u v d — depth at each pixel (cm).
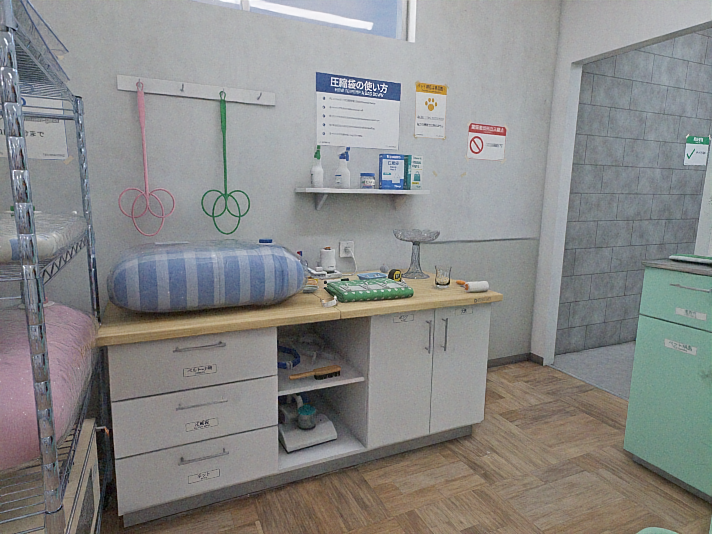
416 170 248.7
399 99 249.3
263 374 165.9
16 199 71.2
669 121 349.2
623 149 332.6
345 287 185.9
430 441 214.4
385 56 242.3
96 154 193.6
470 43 263.5
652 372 190.0
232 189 219.4
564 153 292.5
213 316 159.9
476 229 287.1
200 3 201.3
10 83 68.6
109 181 197.1
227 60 209.5
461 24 258.9
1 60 67.8
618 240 346.5
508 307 309.2
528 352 324.7
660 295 185.2
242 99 213.8
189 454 158.9
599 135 319.9
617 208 340.2
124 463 150.1
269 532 158.7
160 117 201.6
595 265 340.0
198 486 162.1
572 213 321.0
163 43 197.7
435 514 168.8
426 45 251.6
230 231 222.2
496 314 305.6
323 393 237.4
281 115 223.9
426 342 195.4
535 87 289.0
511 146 288.4
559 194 296.5
